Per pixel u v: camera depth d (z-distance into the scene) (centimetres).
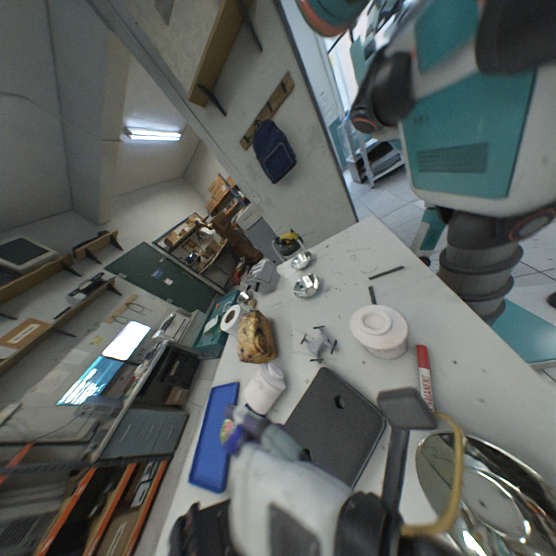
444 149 20.1
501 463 15.1
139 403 172.2
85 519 122.1
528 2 8.8
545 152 13.1
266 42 85.8
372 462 22.7
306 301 56.0
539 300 49.8
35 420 126.4
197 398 185.1
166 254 284.7
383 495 7.8
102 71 99.5
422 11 13.2
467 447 17.0
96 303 185.0
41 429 127.0
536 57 10.0
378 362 30.1
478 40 11.6
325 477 9.6
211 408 54.3
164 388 208.7
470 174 19.2
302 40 218.7
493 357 20.9
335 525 7.7
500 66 11.5
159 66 98.1
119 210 244.5
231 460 37.7
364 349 33.3
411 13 16.5
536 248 69.7
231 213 465.7
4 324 130.8
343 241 62.8
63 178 159.4
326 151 121.5
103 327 182.4
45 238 169.0
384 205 169.1
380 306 29.1
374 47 129.6
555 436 15.1
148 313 226.9
